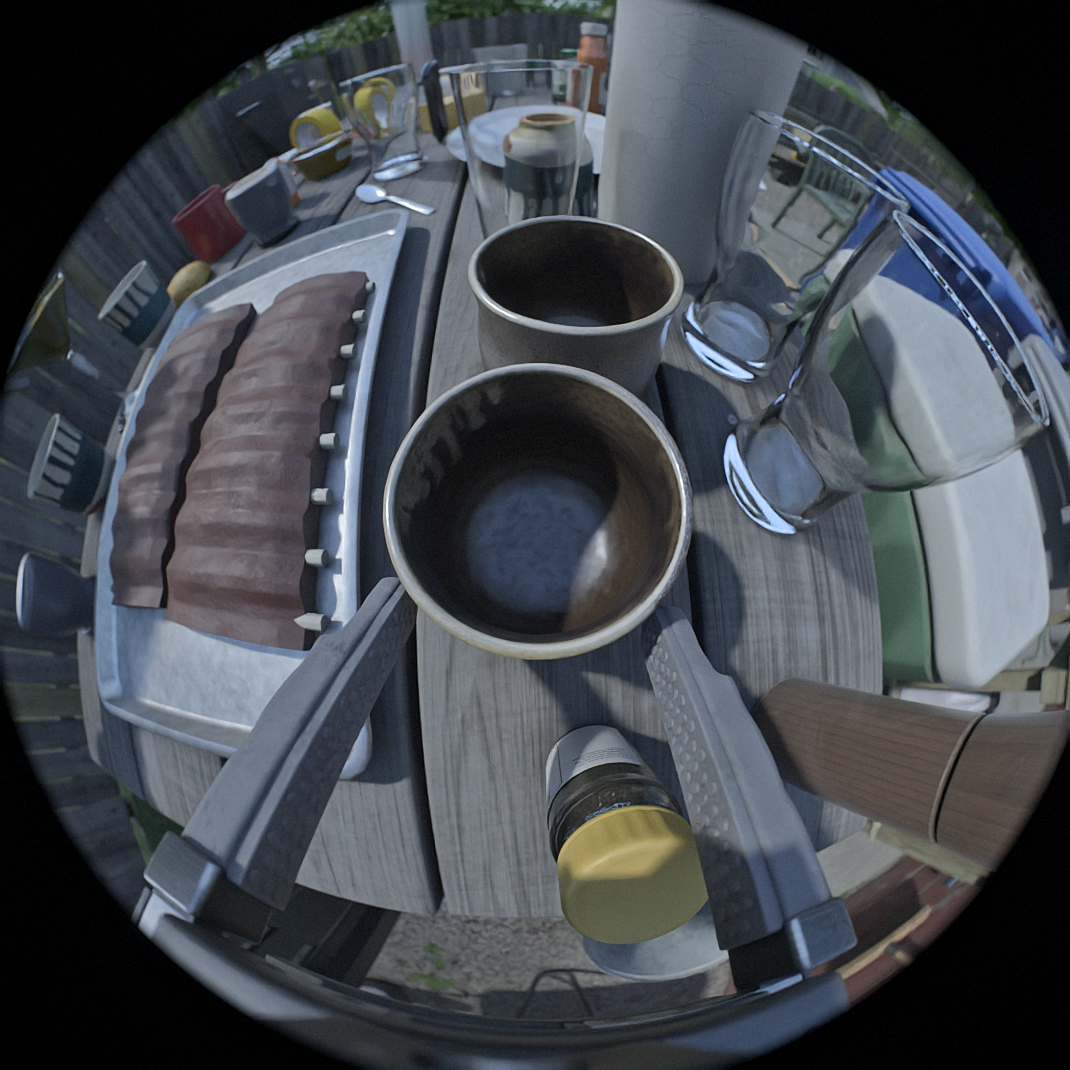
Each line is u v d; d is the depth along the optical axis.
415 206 0.255
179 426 0.172
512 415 0.128
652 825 0.068
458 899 0.136
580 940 0.673
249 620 0.148
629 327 0.112
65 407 0.550
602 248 0.143
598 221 0.130
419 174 0.284
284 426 0.167
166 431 0.167
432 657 0.169
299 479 0.166
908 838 0.402
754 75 0.056
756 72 0.053
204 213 0.197
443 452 0.120
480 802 0.152
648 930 0.054
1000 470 0.168
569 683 0.167
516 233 0.132
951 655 0.156
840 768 0.088
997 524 0.155
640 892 0.057
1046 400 0.154
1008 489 0.163
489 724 0.162
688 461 0.194
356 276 0.206
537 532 0.173
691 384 0.205
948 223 0.214
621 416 0.112
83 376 0.616
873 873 0.634
